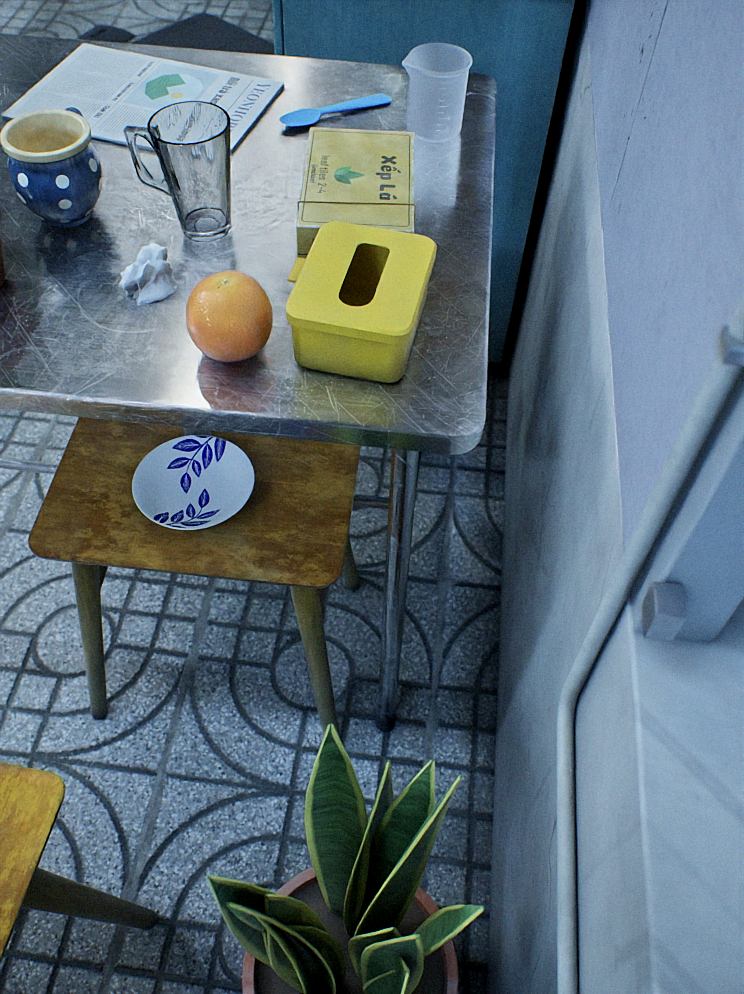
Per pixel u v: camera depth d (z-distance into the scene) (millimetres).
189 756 1342
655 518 588
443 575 1559
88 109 1075
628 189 848
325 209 904
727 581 588
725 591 598
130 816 1284
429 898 1042
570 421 1027
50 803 801
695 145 630
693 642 653
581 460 930
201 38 2728
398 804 782
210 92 1109
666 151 714
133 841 1262
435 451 790
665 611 581
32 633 1462
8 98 1095
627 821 604
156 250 859
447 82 998
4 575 1529
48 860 1242
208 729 1370
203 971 1163
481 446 1749
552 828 855
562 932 700
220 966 1167
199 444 1132
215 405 785
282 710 1393
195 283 887
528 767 1037
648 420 674
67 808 1288
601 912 642
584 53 1267
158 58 1159
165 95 1101
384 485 1680
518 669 1215
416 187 1004
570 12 1264
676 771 592
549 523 1094
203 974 1161
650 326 701
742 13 556
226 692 1409
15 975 1152
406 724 1386
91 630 1202
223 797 1306
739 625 663
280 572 1044
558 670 921
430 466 1713
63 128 908
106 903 1036
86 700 1392
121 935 1186
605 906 634
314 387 802
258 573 1043
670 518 594
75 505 1095
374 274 877
